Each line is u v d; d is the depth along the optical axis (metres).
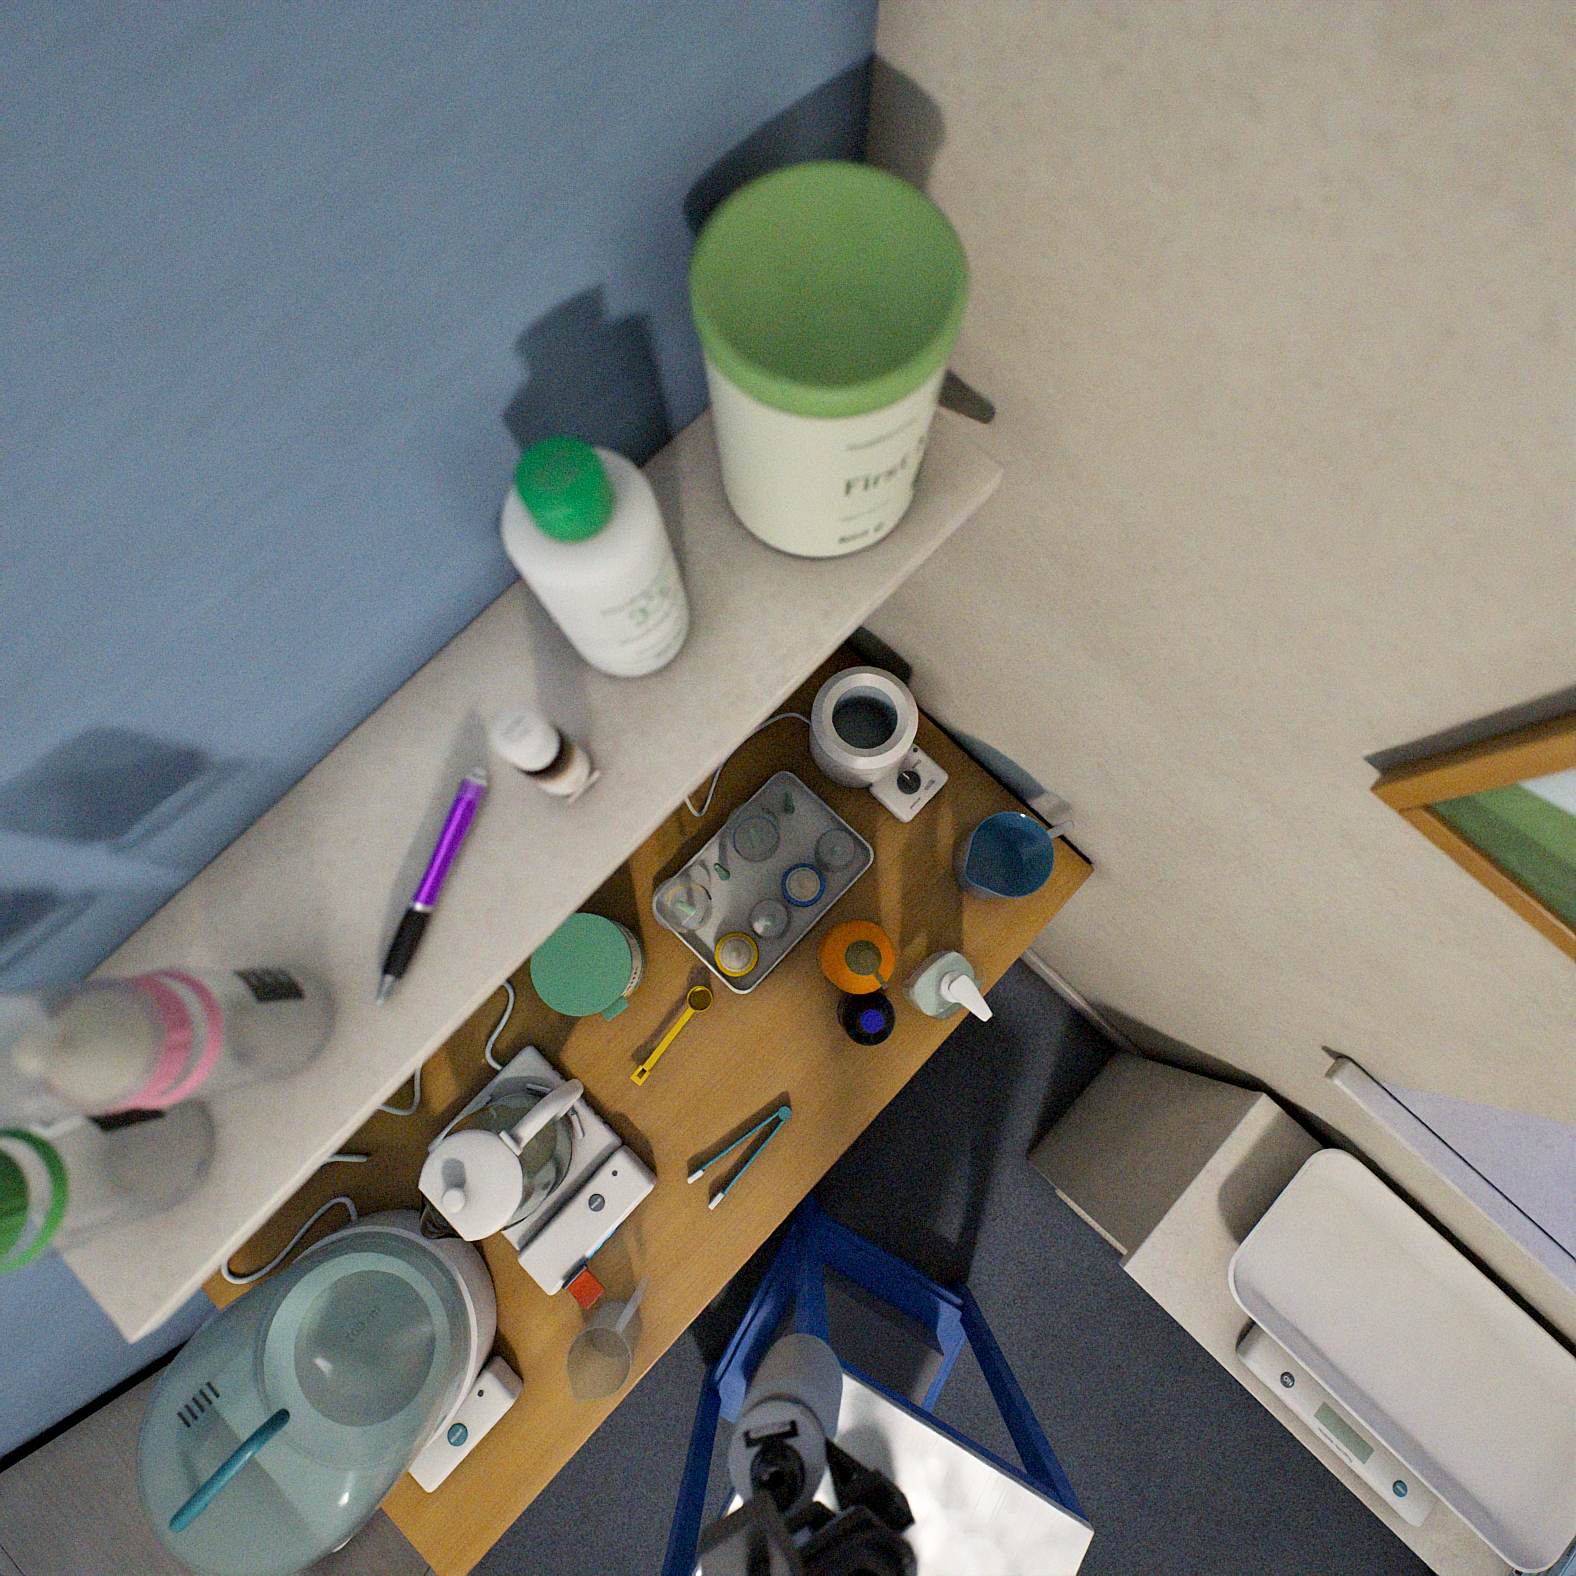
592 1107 1.056
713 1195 1.035
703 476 0.547
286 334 0.306
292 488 0.355
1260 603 0.530
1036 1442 1.182
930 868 1.115
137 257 0.254
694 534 0.538
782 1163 1.043
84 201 0.234
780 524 0.499
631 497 0.386
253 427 0.322
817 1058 1.068
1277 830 0.719
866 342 0.379
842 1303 1.553
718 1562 0.444
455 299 0.350
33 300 0.242
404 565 0.443
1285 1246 1.191
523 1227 1.008
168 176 0.245
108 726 0.370
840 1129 1.051
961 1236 1.807
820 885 1.089
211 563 0.351
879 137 0.473
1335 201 0.331
